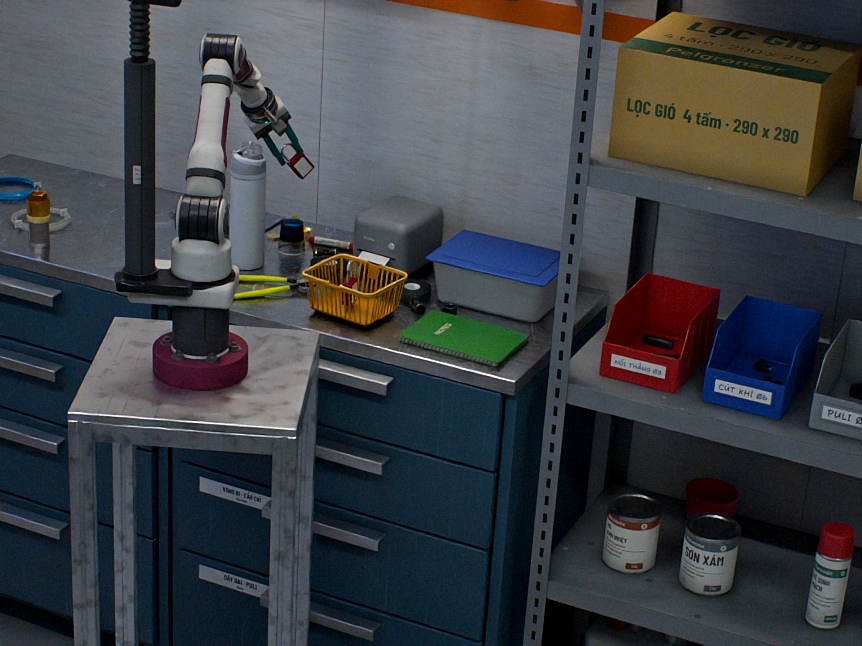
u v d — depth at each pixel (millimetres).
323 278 3651
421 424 3516
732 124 3153
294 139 3700
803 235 3585
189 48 4047
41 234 3838
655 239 3725
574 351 3679
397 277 3626
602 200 3745
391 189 3950
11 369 3925
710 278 3702
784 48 3252
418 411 3509
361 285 3759
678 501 3891
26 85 4277
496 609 3615
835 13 3405
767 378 3427
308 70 3936
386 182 3950
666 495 3912
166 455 3844
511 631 3721
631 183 3210
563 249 3310
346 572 3722
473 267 3629
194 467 3799
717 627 3457
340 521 3677
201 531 3852
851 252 3554
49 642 4193
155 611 4005
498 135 3795
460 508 3546
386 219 3746
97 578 3295
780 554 3715
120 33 4112
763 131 3133
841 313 3607
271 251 3897
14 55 4262
